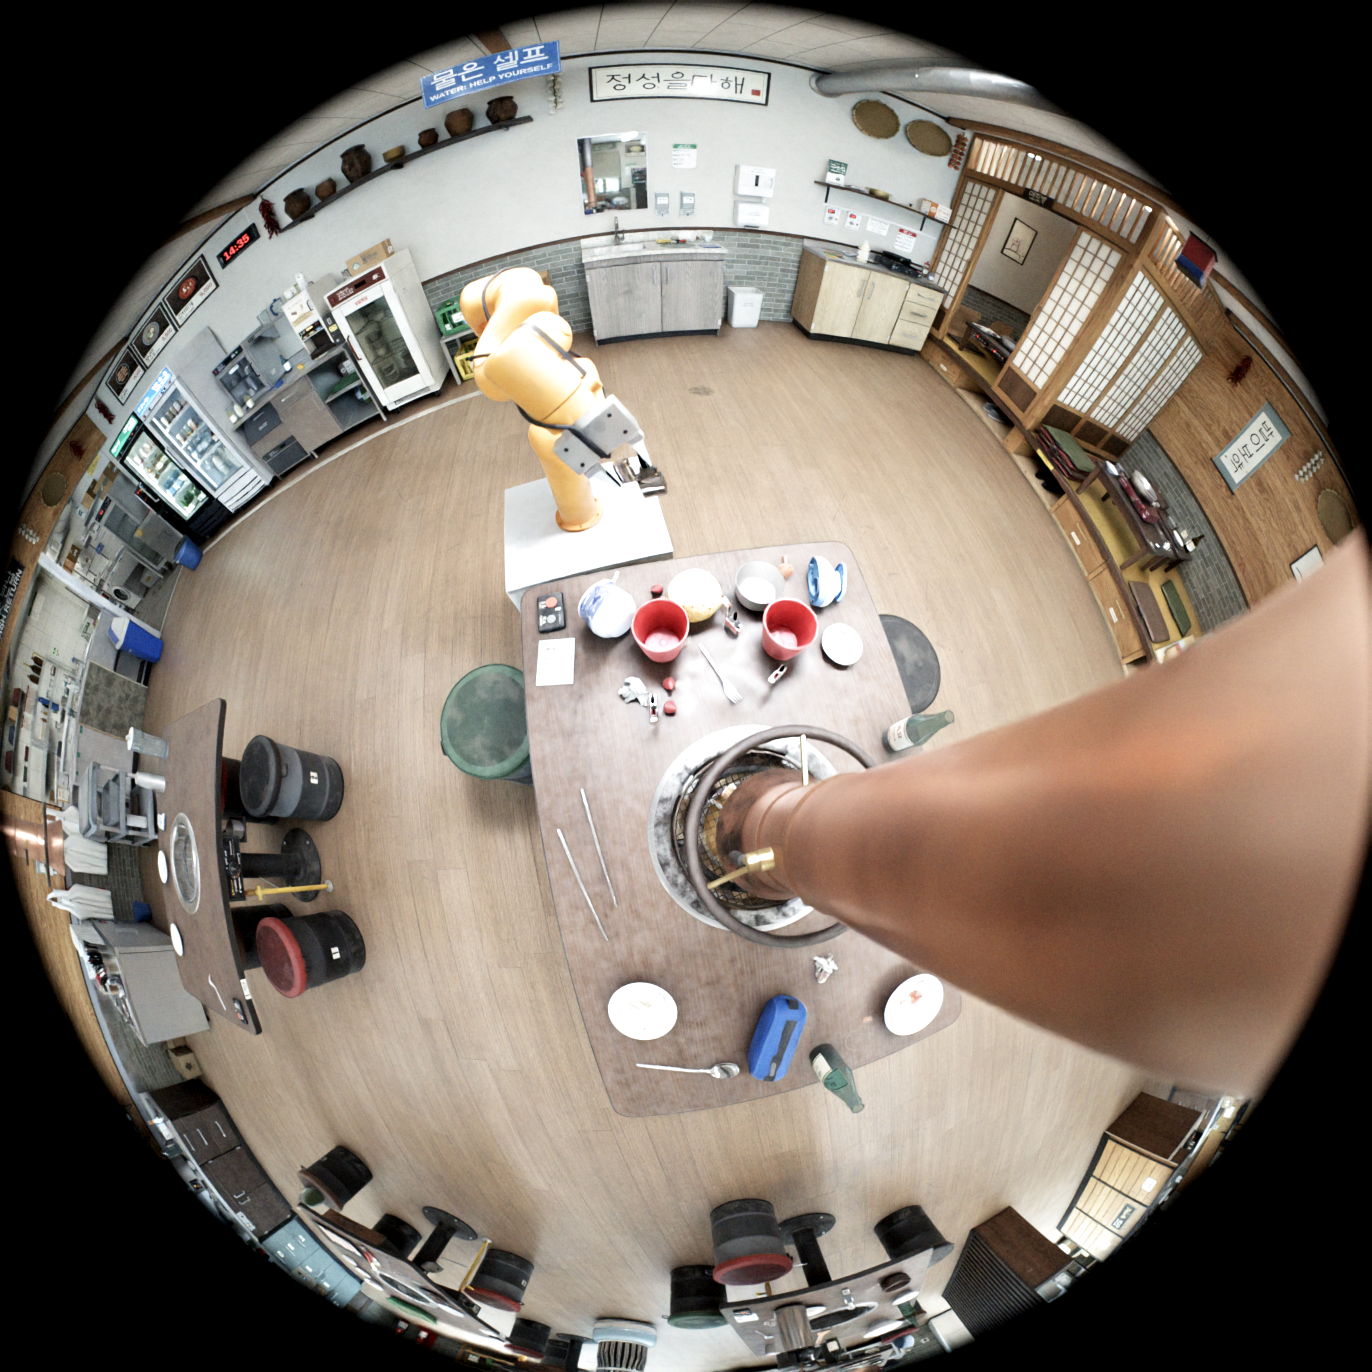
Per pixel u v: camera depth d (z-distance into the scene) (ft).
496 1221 2.209
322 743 4.713
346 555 5.737
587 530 3.079
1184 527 4.707
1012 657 5.342
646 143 2.651
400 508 6.023
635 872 2.264
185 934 1.560
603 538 3.055
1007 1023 3.618
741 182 3.809
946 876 0.321
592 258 5.053
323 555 5.769
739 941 2.151
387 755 4.716
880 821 0.506
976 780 0.337
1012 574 5.850
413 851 4.367
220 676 4.983
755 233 5.515
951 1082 3.377
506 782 4.685
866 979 2.059
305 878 4.010
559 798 2.377
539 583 2.945
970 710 5.064
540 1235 2.187
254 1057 2.512
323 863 4.183
